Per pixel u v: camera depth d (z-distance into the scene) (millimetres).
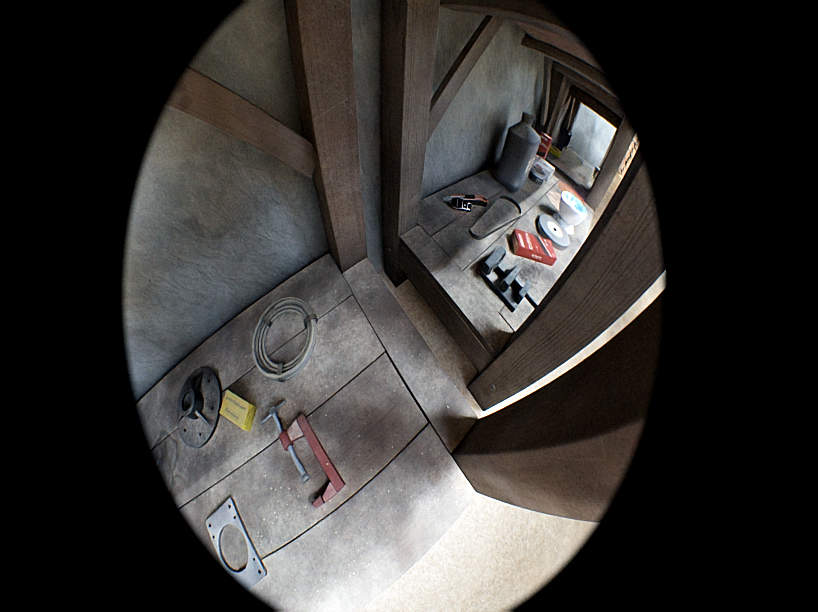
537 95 730
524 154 603
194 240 270
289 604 159
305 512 243
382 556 218
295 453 280
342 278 473
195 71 119
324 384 351
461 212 619
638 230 108
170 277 258
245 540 199
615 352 86
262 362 354
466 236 562
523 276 497
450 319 492
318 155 286
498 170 722
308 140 300
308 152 290
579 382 113
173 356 327
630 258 123
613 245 138
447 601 273
